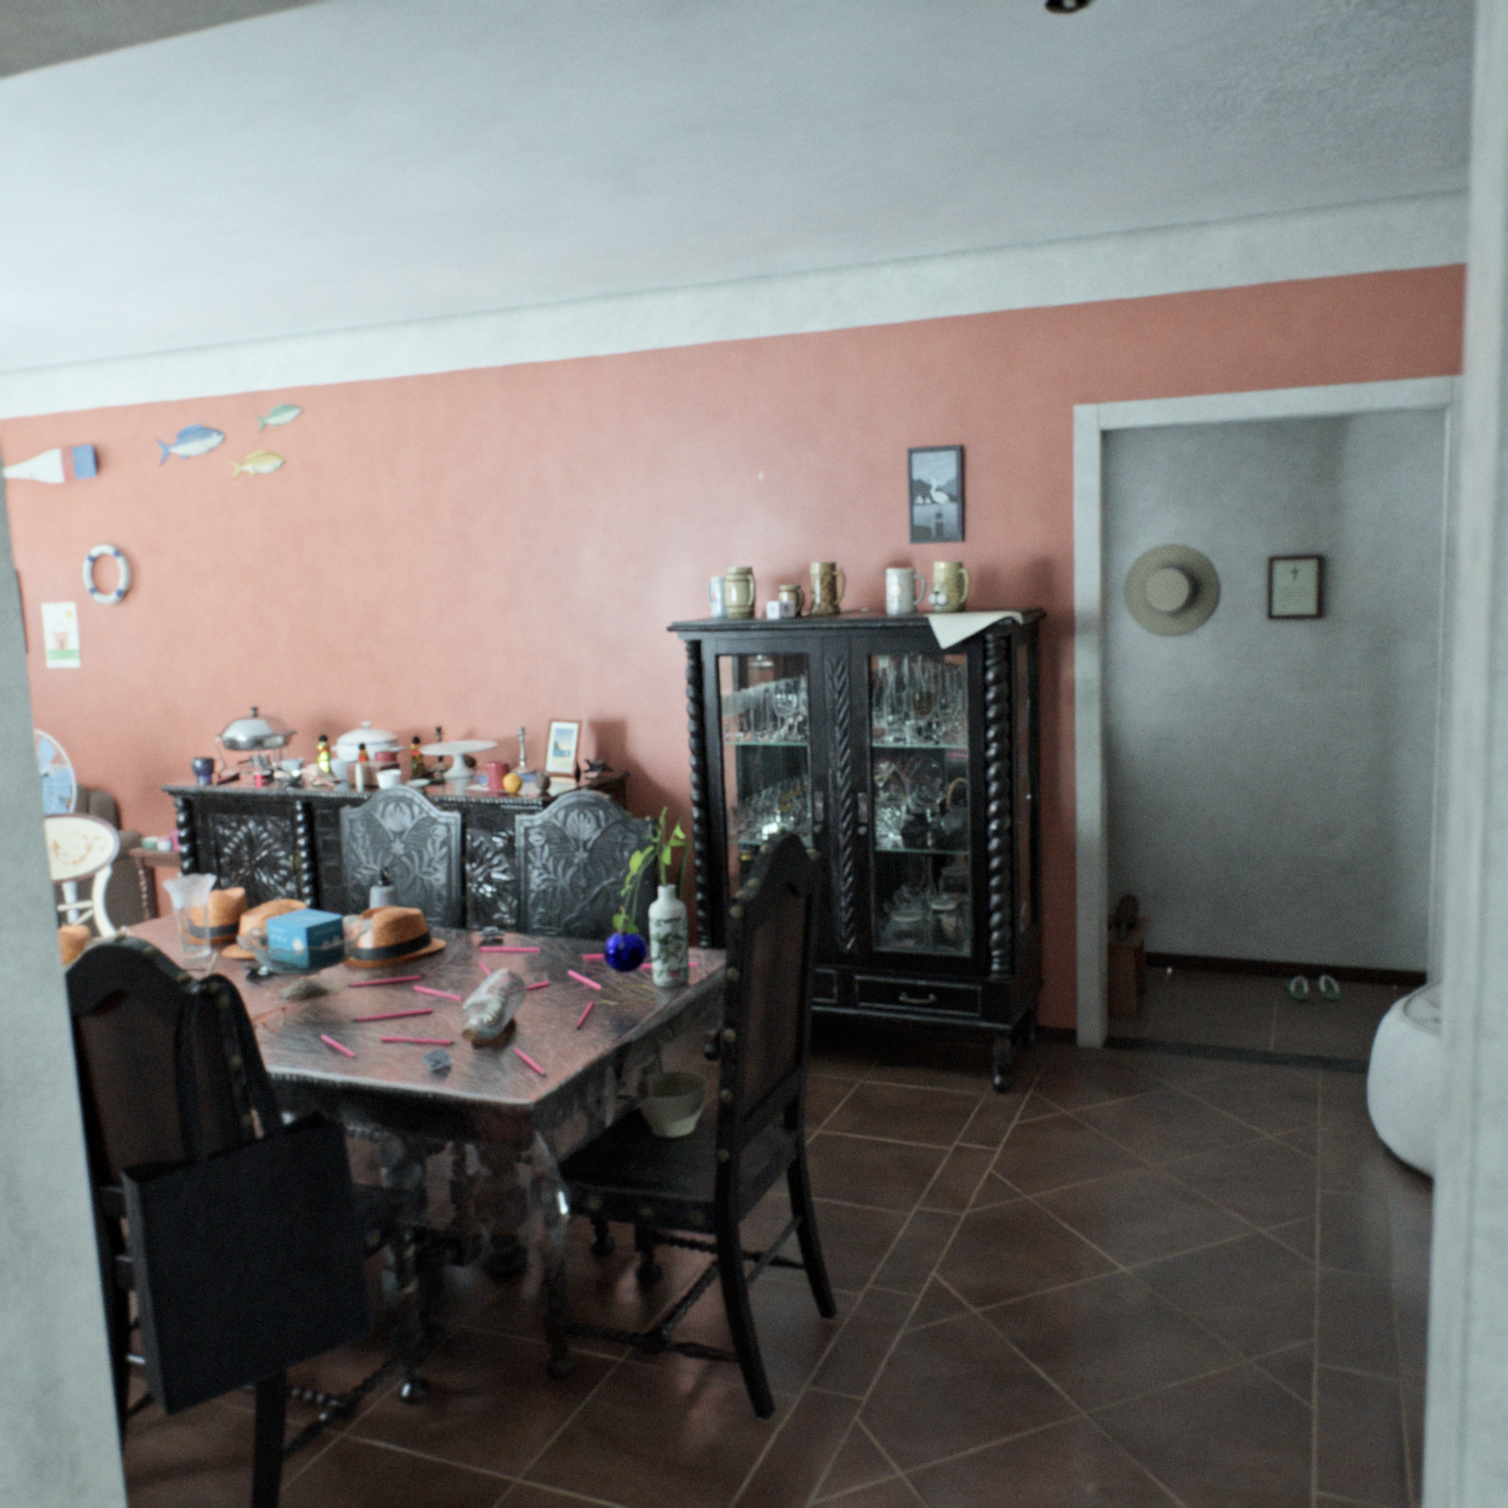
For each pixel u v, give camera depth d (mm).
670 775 5260
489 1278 3375
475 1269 3421
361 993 3192
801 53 2713
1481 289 617
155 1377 2296
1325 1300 3134
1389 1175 3735
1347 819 5284
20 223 3752
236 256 4231
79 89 2757
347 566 5695
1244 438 5220
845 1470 2615
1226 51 2793
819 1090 4484
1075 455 4495
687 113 3049
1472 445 641
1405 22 2673
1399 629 5114
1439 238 4013
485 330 5276
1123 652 5513
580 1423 2790
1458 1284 623
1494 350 563
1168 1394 2810
